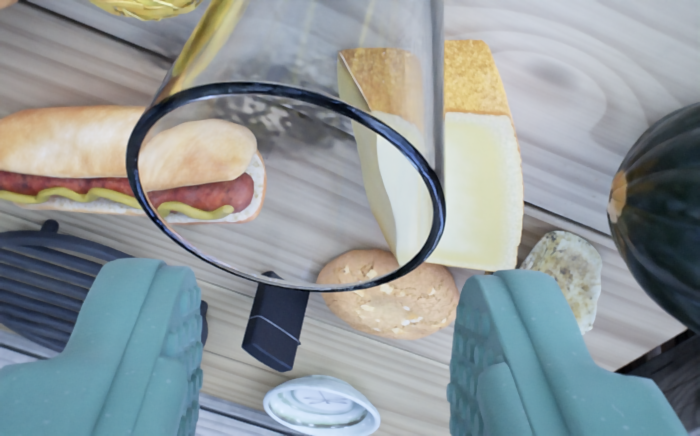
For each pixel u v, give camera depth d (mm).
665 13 325
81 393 70
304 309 530
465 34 349
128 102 420
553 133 388
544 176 414
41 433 65
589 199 422
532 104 376
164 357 78
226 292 562
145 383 74
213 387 694
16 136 405
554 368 78
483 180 356
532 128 388
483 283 95
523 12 336
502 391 76
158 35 379
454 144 343
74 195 413
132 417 69
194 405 103
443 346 572
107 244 535
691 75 348
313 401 663
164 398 73
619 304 495
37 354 680
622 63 348
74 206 428
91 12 374
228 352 635
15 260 537
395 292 485
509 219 373
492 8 336
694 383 522
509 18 339
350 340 587
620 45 341
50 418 67
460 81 337
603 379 77
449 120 333
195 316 102
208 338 621
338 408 666
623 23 332
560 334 85
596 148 392
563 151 397
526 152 402
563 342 84
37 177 414
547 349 82
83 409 68
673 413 73
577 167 404
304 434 731
